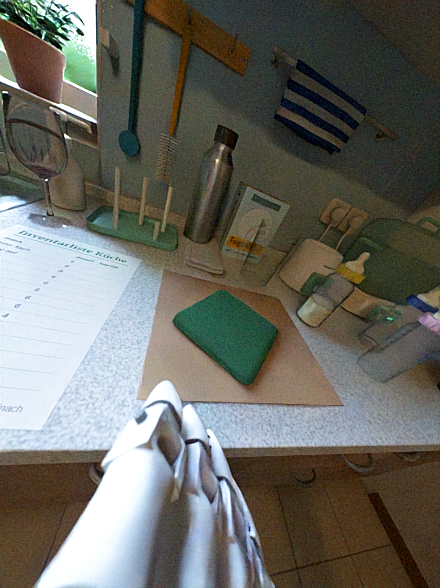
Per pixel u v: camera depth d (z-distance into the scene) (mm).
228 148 433
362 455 525
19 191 417
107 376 187
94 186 526
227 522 53
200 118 467
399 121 507
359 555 820
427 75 453
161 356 224
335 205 617
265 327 322
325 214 633
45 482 374
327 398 268
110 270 314
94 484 434
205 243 578
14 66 396
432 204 627
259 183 570
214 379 226
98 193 536
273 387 248
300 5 376
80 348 198
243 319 318
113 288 284
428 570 788
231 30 387
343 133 469
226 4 367
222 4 367
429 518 816
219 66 417
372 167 571
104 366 193
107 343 214
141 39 384
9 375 159
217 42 388
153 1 352
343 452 247
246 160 530
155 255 409
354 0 372
